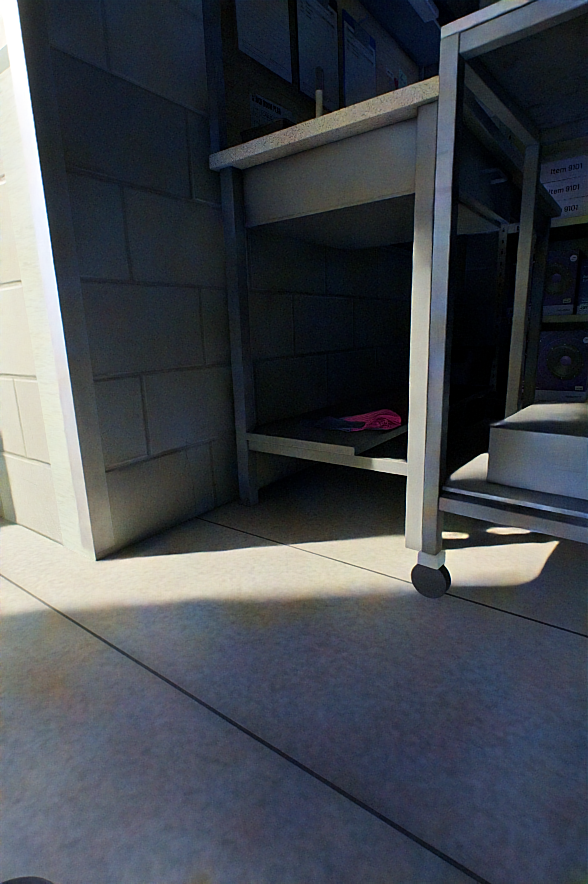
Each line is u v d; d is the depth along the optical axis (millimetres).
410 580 934
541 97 853
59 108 882
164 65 1050
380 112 889
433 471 809
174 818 491
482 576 940
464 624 792
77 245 939
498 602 851
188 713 626
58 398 1003
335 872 437
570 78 789
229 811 496
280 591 910
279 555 1055
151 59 1023
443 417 784
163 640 776
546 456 755
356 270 1830
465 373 2179
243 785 524
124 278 1031
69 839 474
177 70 1079
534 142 995
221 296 1270
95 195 957
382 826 476
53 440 1055
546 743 564
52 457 1075
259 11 1167
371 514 1268
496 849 452
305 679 679
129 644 769
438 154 701
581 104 885
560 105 887
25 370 1066
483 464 935
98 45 927
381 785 519
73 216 926
